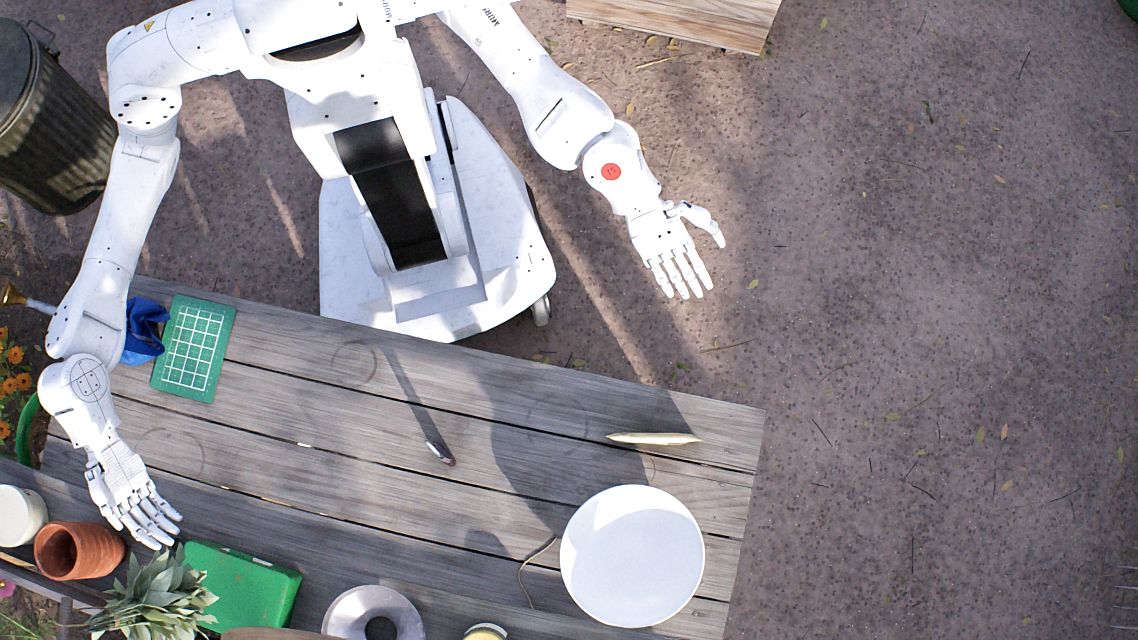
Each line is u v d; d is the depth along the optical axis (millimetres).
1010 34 2580
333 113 1228
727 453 1502
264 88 2516
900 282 2395
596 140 1202
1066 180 2471
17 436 2106
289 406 1516
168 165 1225
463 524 1475
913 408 2319
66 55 2553
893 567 2225
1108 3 2624
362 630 1145
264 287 2384
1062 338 2362
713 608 1445
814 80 2527
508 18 1233
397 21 998
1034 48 2572
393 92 1230
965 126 2502
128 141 1204
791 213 2436
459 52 2540
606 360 2345
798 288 2389
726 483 1491
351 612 1132
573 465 1497
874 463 2286
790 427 2308
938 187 2457
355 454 1499
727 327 2365
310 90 1119
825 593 2212
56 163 2175
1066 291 2394
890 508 2260
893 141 2487
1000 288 2393
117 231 1165
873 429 2306
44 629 2158
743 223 2428
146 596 834
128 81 963
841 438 2301
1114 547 2227
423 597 1180
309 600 1177
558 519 1478
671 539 1442
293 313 1552
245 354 1535
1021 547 2232
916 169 2469
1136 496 2258
